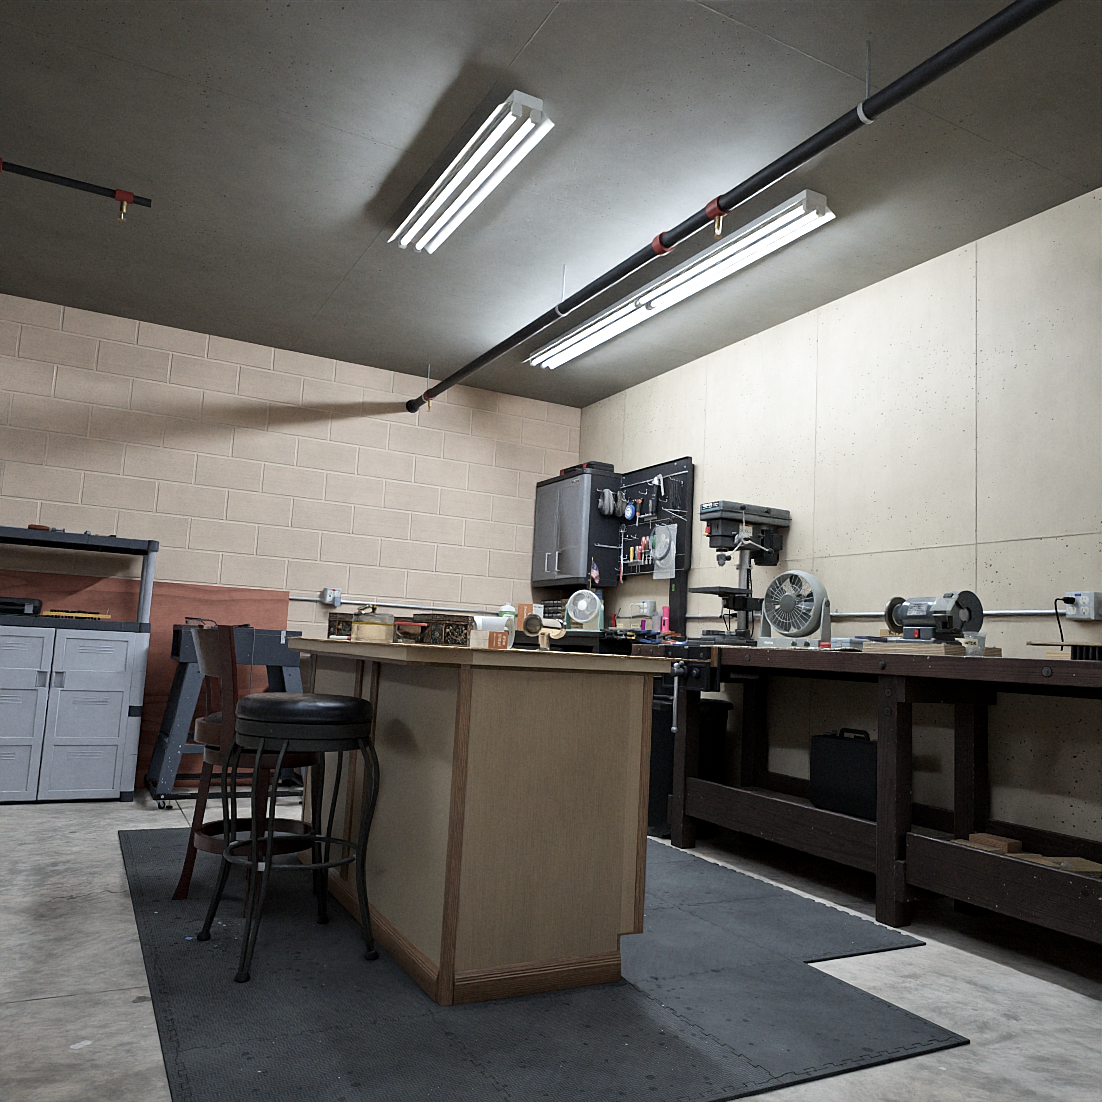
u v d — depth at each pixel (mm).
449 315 5110
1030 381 3594
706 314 4891
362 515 6041
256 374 5779
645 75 2899
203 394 5619
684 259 4228
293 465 5850
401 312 5103
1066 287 3498
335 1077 1892
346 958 2598
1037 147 3180
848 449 4427
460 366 6036
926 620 3335
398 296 4869
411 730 2706
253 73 2997
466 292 4763
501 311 5007
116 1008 2197
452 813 2352
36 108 3269
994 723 3585
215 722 3075
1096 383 3355
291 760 3079
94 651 4773
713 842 4554
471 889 2358
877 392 4298
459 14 2664
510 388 6487
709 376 5503
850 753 3873
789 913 3309
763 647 3937
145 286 4919
